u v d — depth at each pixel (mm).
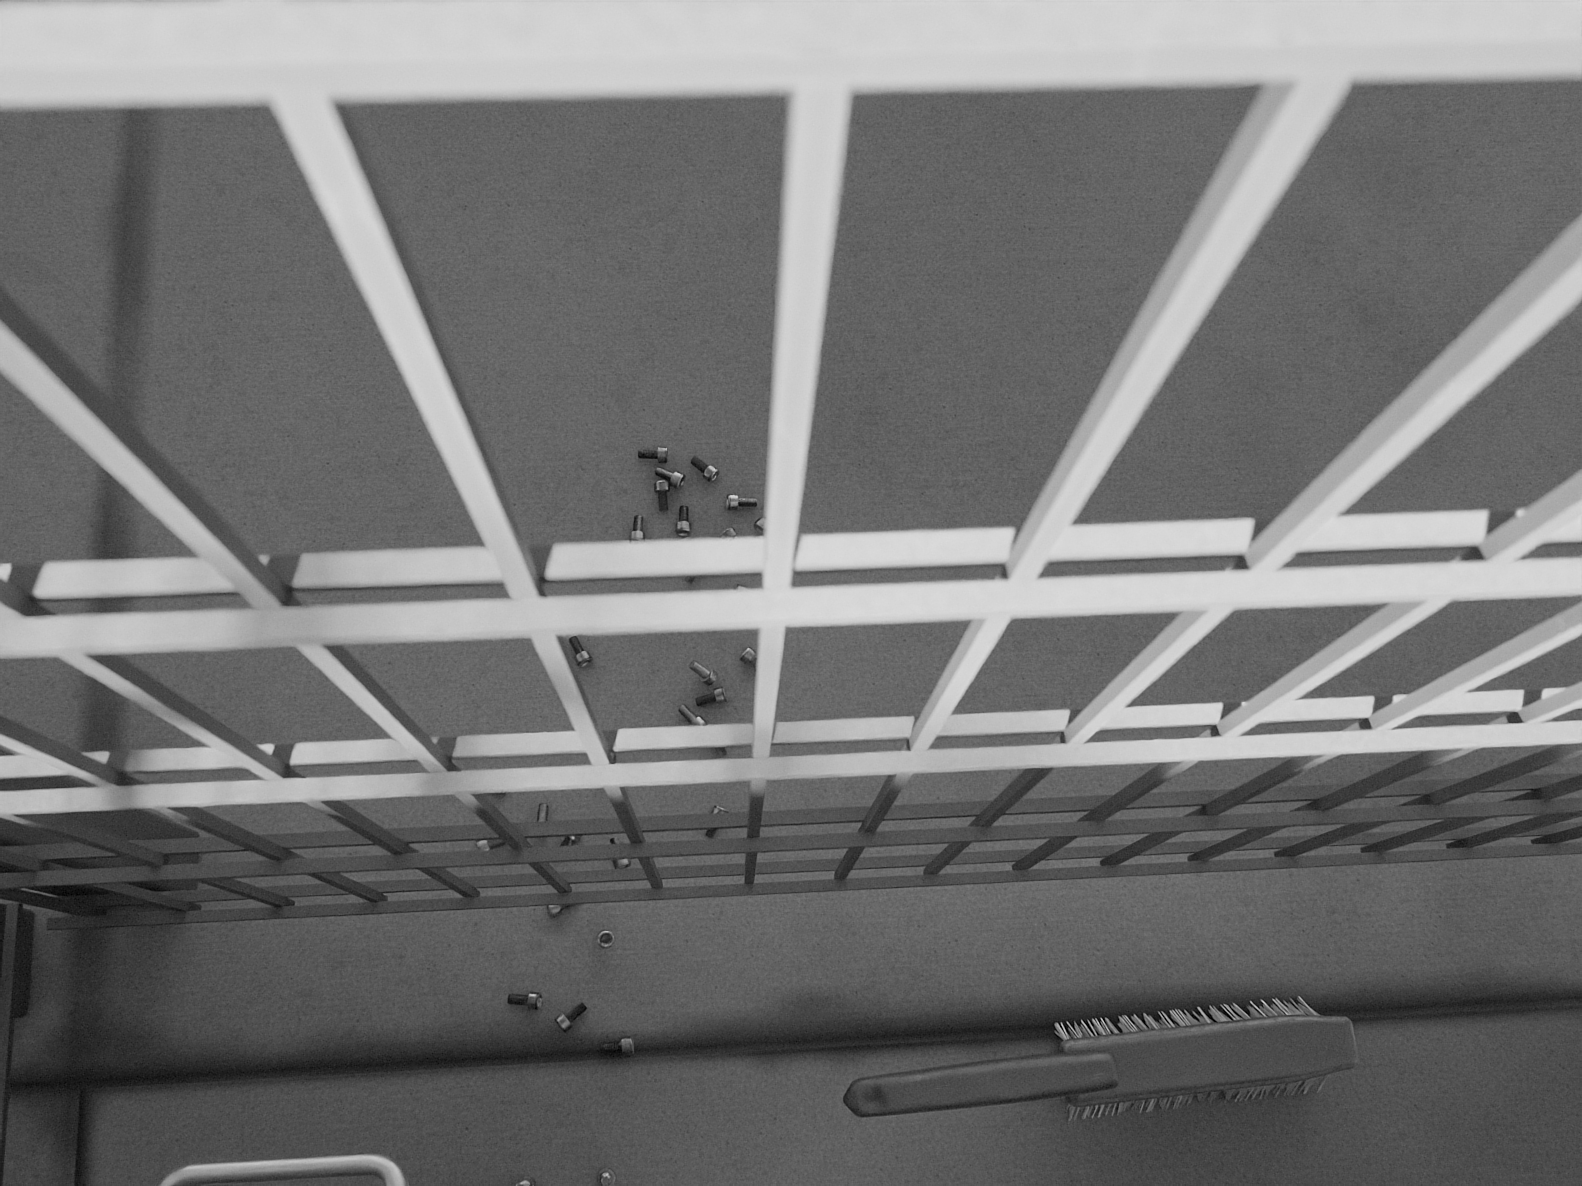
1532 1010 994
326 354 1066
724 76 151
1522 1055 987
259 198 1093
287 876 978
